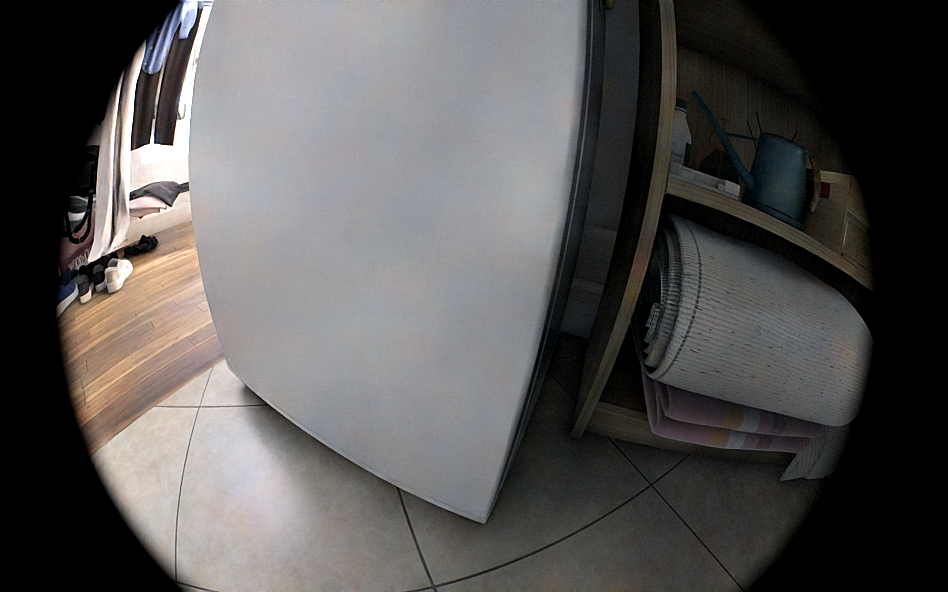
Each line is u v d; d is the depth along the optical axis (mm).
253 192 235
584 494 350
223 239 290
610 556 257
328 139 182
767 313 205
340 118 173
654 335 293
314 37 154
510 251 164
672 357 253
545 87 124
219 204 272
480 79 134
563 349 674
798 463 247
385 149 169
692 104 404
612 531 291
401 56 142
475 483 256
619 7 402
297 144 195
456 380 213
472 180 157
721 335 222
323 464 360
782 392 200
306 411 340
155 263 889
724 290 225
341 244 210
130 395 326
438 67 138
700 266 241
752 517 239
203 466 287
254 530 237
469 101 141
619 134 536
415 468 285
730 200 250
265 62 178
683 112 357
